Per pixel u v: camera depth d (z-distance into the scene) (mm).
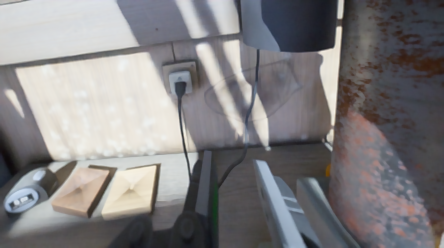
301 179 135
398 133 70
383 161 77
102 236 203
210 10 233
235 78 277
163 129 310
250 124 296
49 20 251
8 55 269
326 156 263
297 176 240
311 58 261
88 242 200
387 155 75
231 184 242
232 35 260
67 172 307
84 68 288
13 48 265
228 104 290
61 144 332
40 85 301
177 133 310
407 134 68
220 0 229
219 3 230
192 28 241
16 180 306
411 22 61
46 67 292
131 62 281
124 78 289
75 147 332
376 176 81
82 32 252
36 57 267
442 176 65
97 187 252
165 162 297
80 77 293
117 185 250
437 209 69
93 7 242
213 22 237
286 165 258
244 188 234
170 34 245
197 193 55
